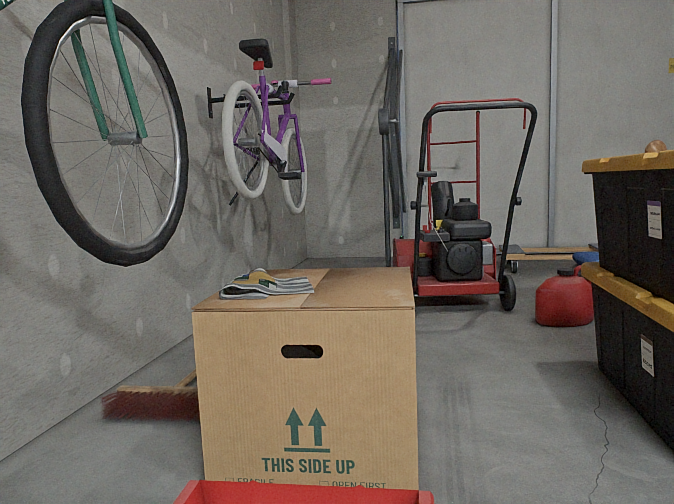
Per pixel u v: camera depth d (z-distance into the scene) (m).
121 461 1.268
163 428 1.435
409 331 1.009
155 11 2.084
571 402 1.489
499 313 2.488
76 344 1.583
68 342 1.548
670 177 1.147
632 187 1.357
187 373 1.856
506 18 4.064
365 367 1.030
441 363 1.848
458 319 2.413
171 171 2.193
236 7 2.990
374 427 1.046
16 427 1.348
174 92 1.531
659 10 3.869
